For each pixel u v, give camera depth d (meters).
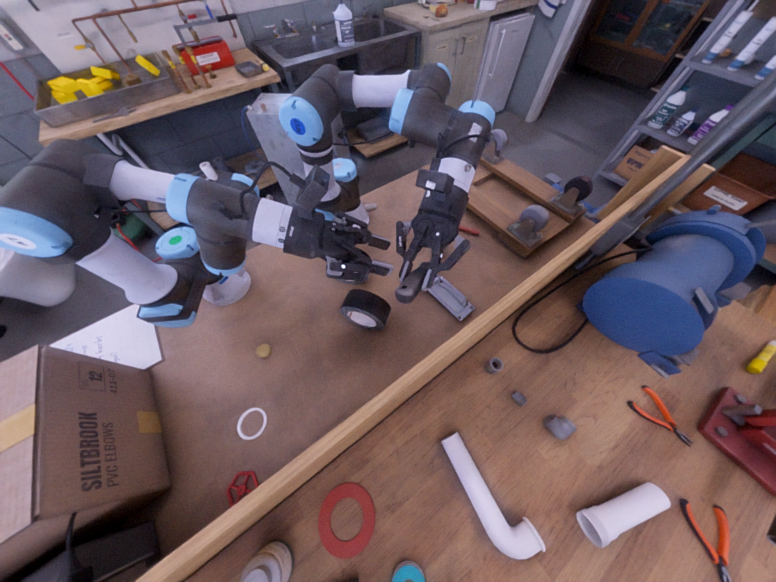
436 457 0.484
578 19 2.094
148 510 0.469
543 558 0.410
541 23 2.264
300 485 0.451
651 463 0.475
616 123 2.774
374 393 0.573
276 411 0.555
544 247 0.789
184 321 0.517
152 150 1.820
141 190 0.384
